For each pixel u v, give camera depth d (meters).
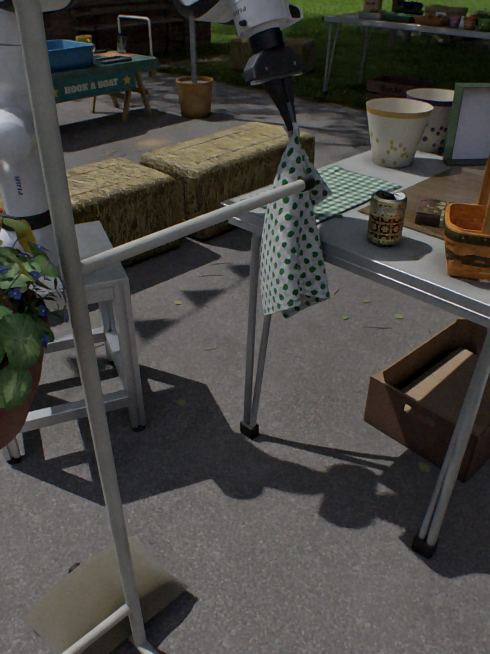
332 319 2.230
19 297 0.551
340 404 1.820
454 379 1.800
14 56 1.226
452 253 1.009
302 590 1.291
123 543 0.976
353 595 1.279
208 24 8.345
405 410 1.681
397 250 1.128
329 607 1.256
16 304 0.590
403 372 1.798
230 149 2.901
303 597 1.276
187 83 4.647
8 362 0.561
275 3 0.968
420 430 1.597
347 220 1.250
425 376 1.813
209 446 1.668
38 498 1.507
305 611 1.248
